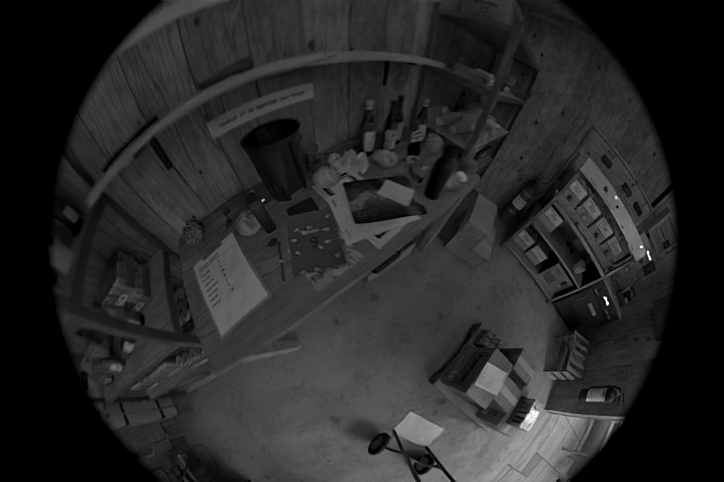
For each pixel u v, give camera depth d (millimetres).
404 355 1121
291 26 264
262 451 612
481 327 1106
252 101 421
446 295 1347
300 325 1191
